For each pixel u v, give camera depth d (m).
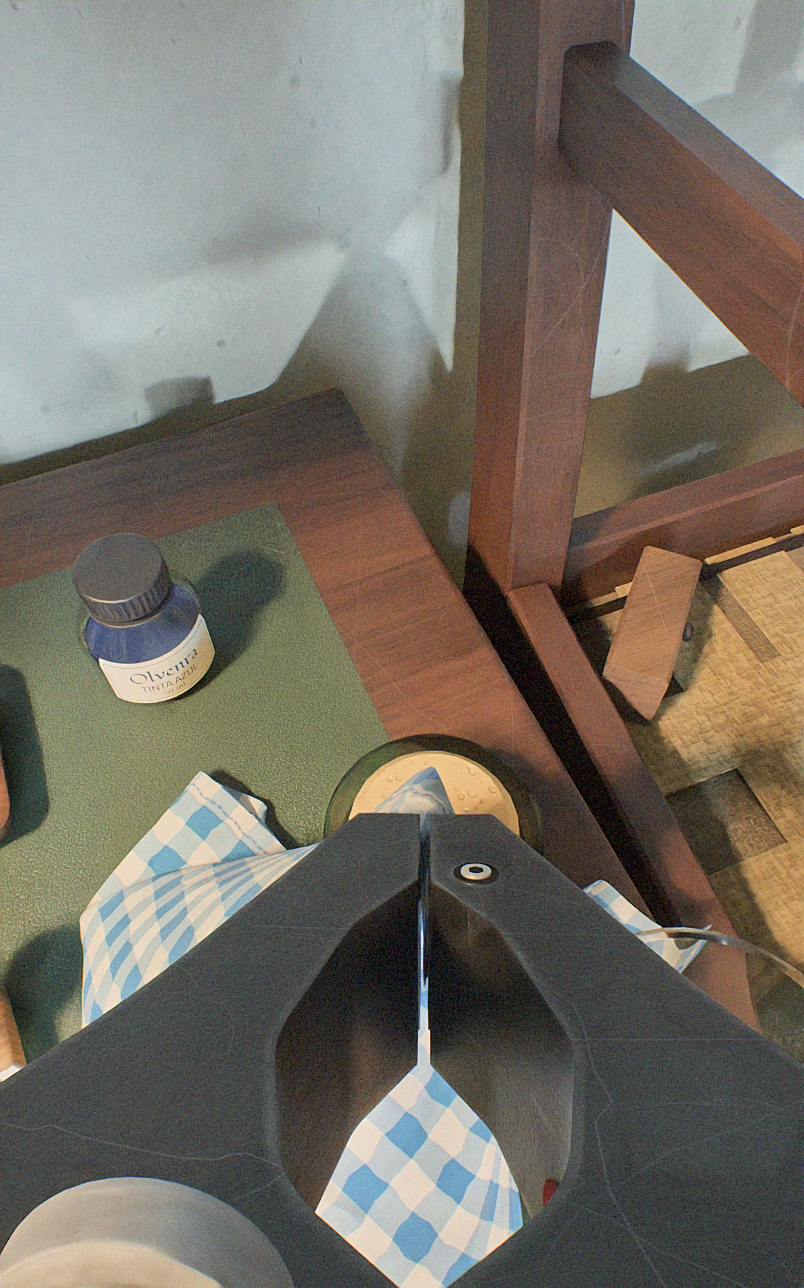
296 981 0.081
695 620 0.481
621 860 0.373
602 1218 0.055
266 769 0.338
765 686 0.454
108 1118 0.064
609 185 0.266
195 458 0.429
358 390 0.498
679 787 0.419
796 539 0.509
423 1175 0.256
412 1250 0.243
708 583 0.502
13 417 0.423
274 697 0.355
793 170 0.498
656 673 0.402
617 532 0.456
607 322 0.535
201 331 0.427
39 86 0.320
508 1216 0.229
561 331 0.338
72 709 0.353
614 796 0.367
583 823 0.324
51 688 0.359
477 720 0.348
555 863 0.316
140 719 0.350
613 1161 0.060
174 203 0.373
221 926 0.091
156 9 0.315
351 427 0.440
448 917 0.100
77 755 0.342
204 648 0.345
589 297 0.332
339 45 0.349
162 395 0.448
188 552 0.397
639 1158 0.060
